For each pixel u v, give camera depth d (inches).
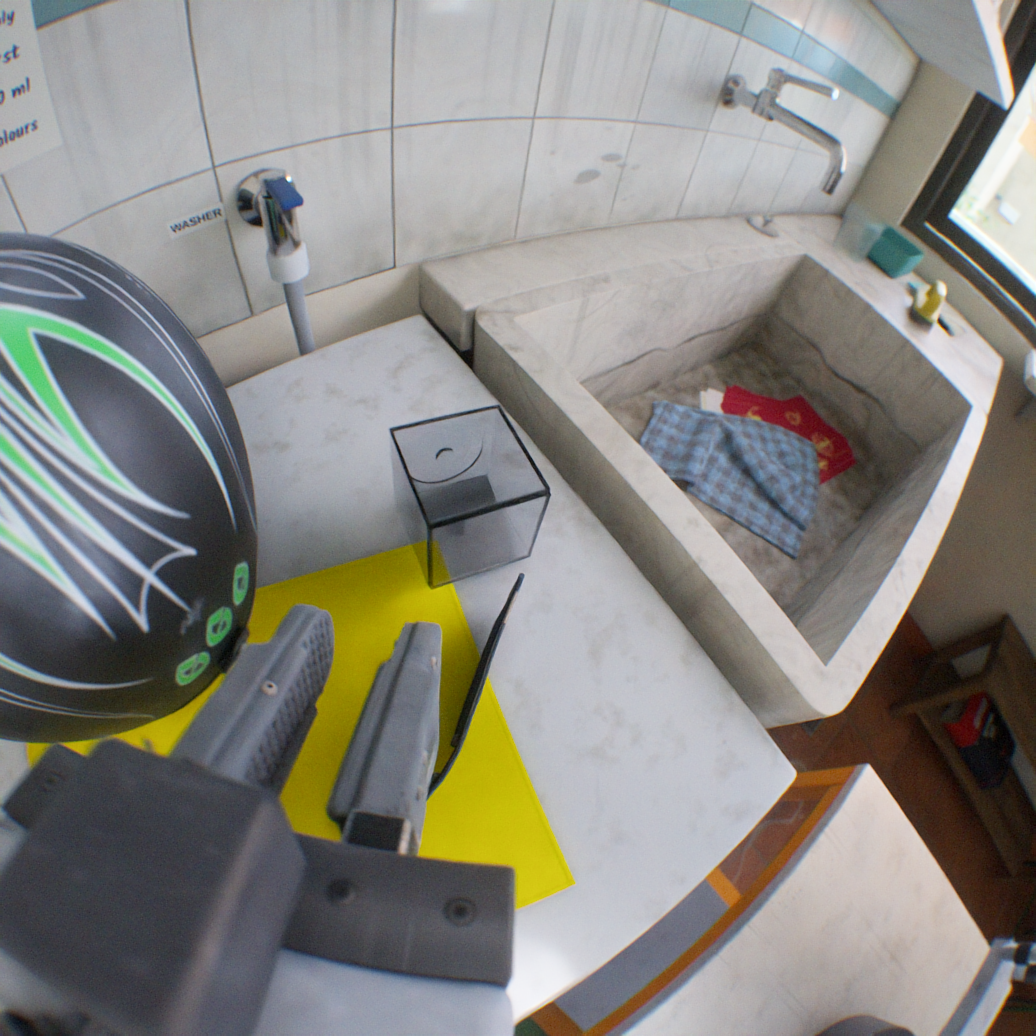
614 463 14.11
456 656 11.52
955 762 37.58
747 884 34.65
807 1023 8.00
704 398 30.51
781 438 29.28
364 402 15.63
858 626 12.25
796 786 16.15
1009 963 5.70
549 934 8.34
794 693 11.17
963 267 29.48
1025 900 29.04
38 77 4.67
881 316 24.86
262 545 12.47
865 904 10.36
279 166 11.64
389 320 20.32
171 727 9.31
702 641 14.06
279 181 10.14
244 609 9.36
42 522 4.00
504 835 9.40
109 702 5.44
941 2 8.07
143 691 6.08
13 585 3.71
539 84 13.86
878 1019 7.17
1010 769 36.82
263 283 14.76
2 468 3.55
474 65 12.03
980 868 33.34
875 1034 6.32
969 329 29.65
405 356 17.05
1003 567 35.91
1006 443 31.95
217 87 8.37
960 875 33.24
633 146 18.74
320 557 12.56
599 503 15.71
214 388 7.43
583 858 9.42
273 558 12.33
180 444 6.05
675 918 23.64
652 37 13.56
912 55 19.65
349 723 10.27
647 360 26.41
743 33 14.60
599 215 21.73
